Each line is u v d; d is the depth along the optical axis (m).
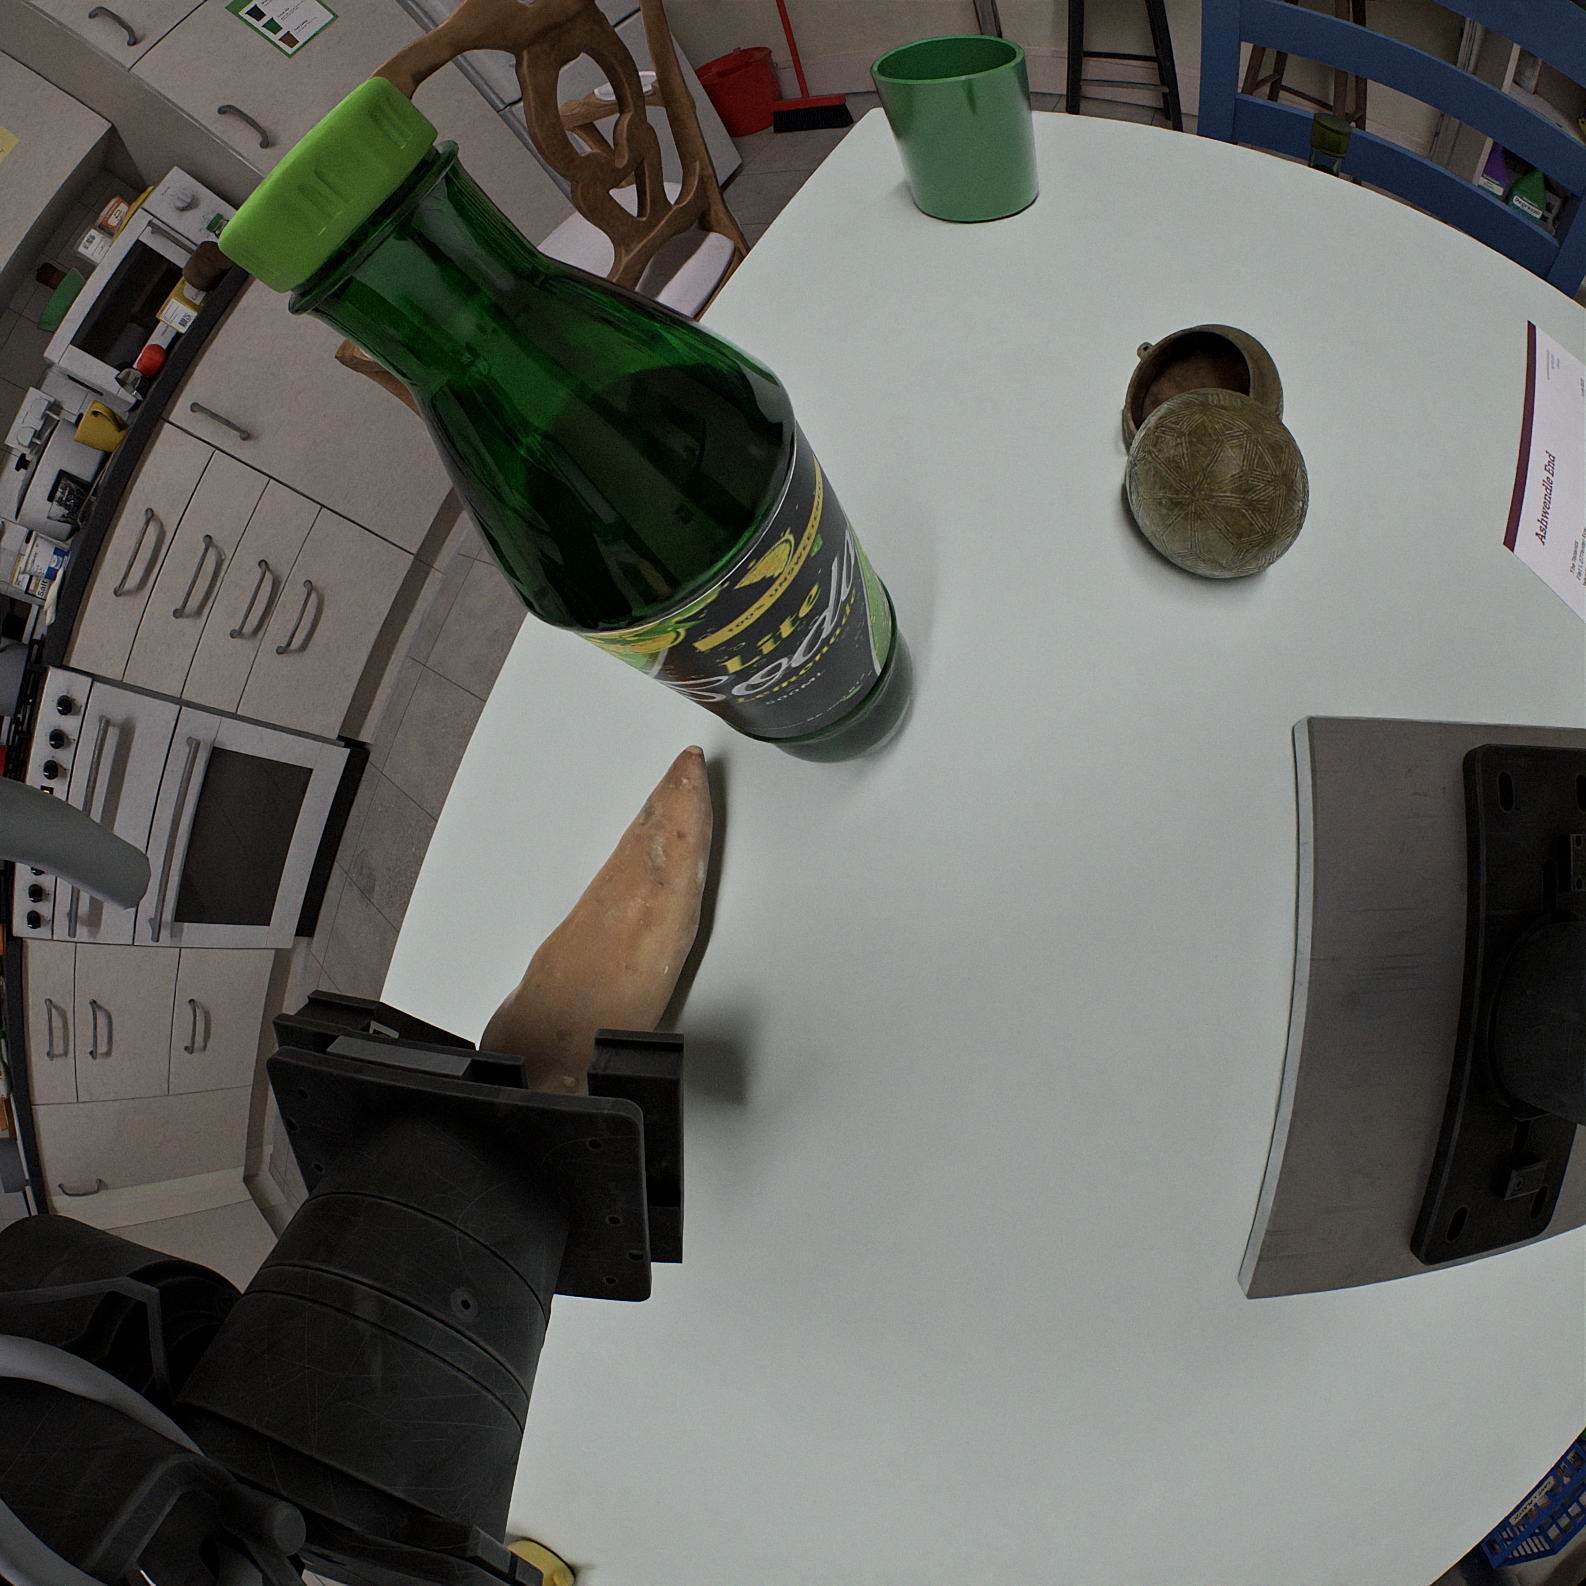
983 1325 0.183
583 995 0.207
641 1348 0.225
